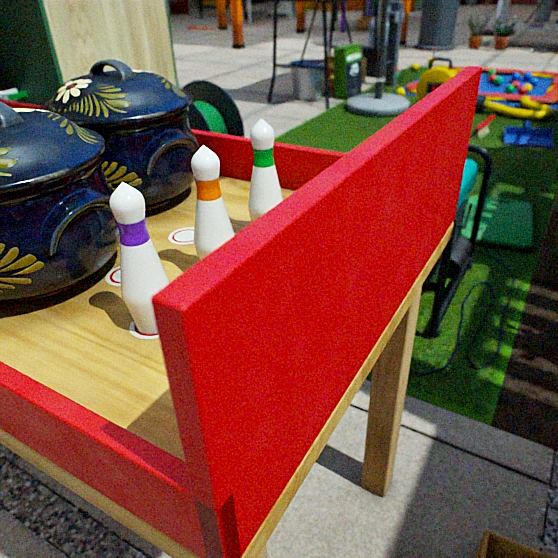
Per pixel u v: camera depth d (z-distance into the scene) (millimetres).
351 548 870
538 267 1551
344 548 870
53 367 446
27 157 449
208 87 2007
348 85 3640
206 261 210
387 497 951
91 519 929
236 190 784
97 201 498
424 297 1502
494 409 1128
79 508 946
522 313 1430
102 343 472
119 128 618
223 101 2002
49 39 1666
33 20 1657
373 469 920
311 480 986
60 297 541
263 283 232
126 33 1932
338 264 315
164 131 655
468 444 1049
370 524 906
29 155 451
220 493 249
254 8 11632
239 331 223
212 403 218
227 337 215
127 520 335
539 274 1561
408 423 1100
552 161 2475
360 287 370
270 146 580
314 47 6023
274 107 3550
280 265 242
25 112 512
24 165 445
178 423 227
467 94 534
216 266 206
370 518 916
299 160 744
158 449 284
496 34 5637
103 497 338
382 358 772
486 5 10615
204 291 192
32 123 477
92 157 489
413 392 1179
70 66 1760
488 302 1476
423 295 1517
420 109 414
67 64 1747
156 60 2101
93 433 295
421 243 523
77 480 350
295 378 300
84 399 412
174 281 197
